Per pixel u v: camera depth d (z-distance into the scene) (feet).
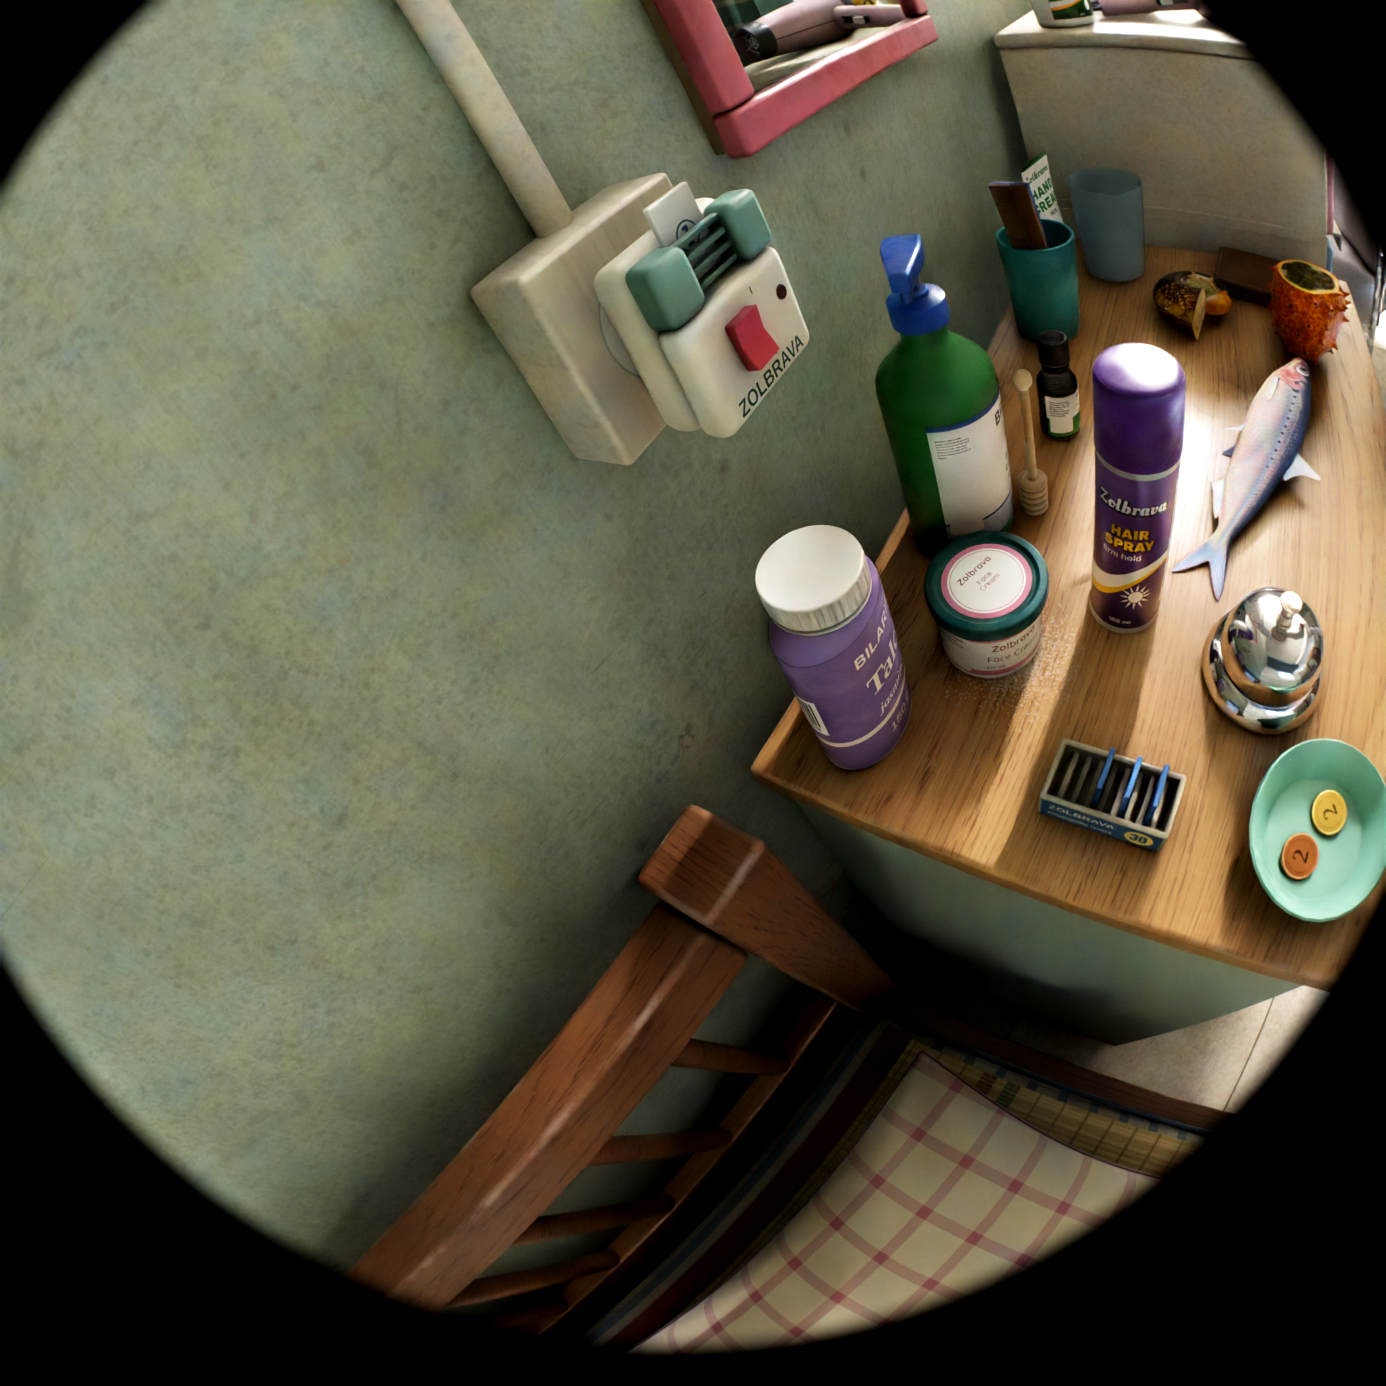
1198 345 1.455
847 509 1.494
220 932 0.635
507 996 1.035
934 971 2.687
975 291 1.864
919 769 1.139
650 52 0.822
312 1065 0.747
